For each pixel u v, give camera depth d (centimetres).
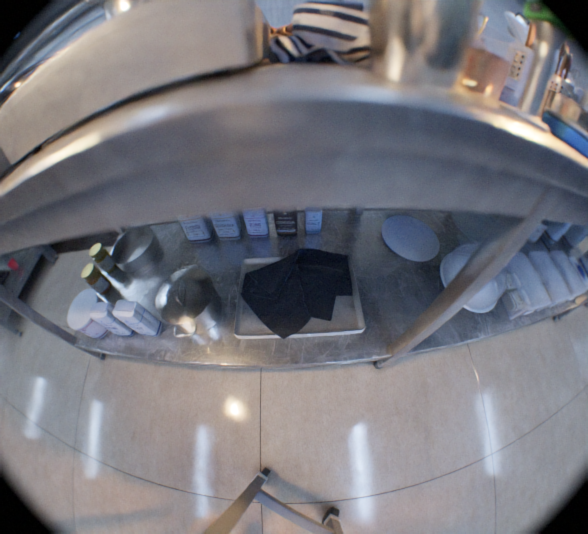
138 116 10.1
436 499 43.5
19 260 97.5
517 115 13.6
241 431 65.5
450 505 40.3
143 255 84.0
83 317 58.2
